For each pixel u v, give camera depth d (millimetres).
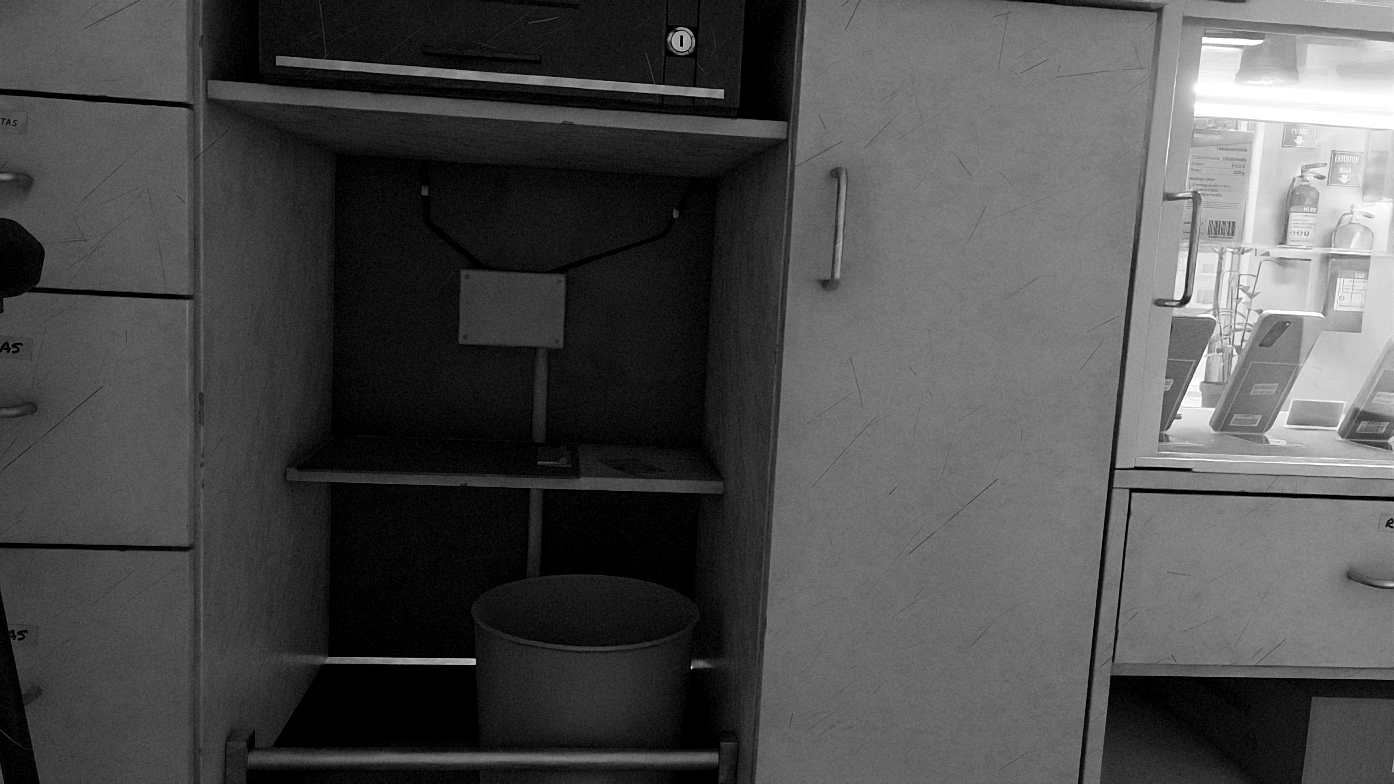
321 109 953
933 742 1041
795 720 1022
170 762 963
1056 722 1052
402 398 1467
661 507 1525
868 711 1029
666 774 1193
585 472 1294
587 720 1117
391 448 1362
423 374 1466
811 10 941
